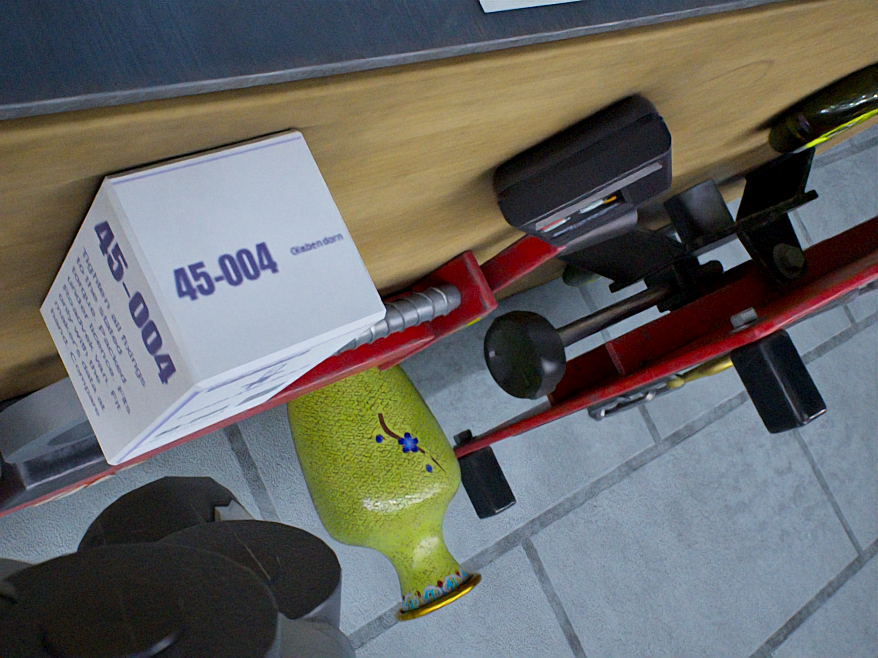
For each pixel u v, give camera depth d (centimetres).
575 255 75.6
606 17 29.1
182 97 20.7
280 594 12.2
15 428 35.1
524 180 38.2
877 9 44.2
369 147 28.6
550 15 27.7
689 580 103.8
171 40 20.3
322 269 23.3
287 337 22.4
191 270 21.8
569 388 72.9
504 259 56.6
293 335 22.5
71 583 7.3
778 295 76.5
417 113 27.6
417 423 68.3
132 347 23.7
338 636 11.8
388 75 24.3
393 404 67.9
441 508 68.7
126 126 19.9
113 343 24.7
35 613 6.9
